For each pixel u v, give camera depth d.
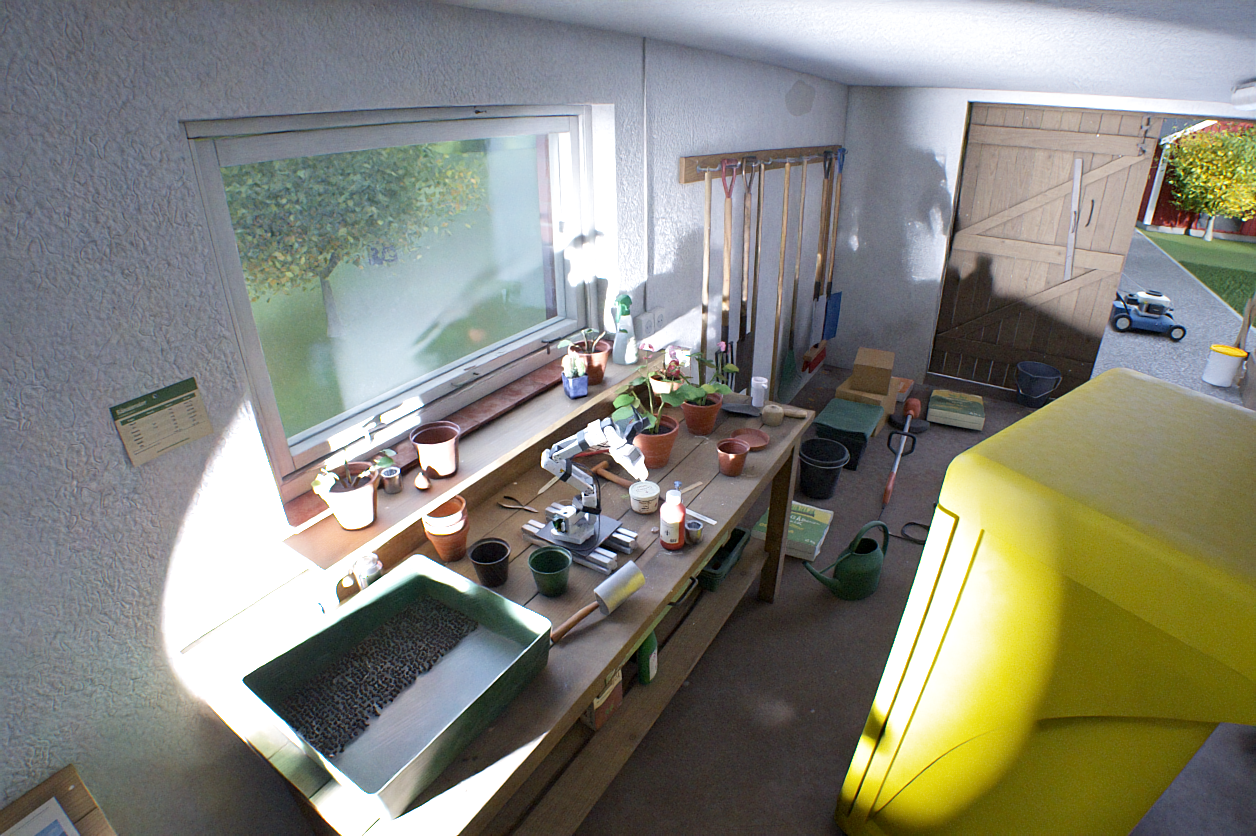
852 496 3.274
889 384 3.774
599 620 1.338
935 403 4.063
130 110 0.816
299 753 1.014
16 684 0.837
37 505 0.827
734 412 2.218
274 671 1.089
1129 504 0.913
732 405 2.262
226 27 0.897
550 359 2.045
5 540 0.797
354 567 1.310
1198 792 1.664
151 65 0.823
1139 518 0.878
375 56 1.144
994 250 4.162
